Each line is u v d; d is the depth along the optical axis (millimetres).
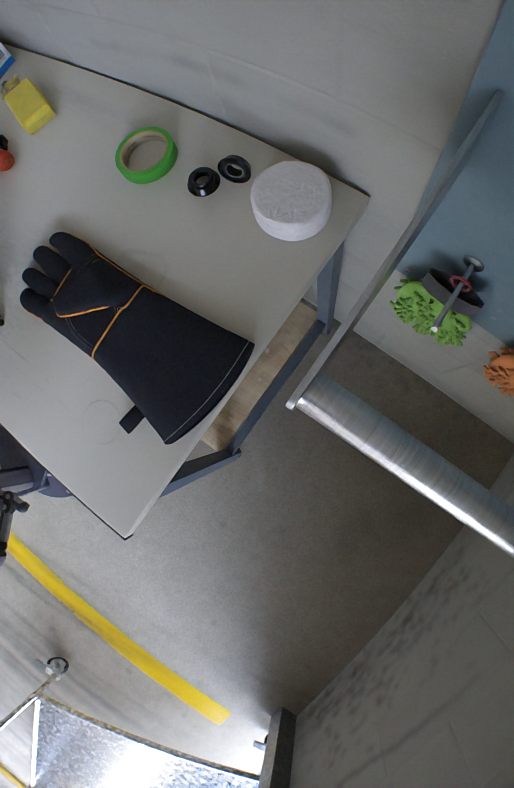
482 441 1298
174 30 439
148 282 595
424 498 1311
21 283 631
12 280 635
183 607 1396
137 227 607
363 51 324
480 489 273
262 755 1294
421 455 278
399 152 436
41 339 615
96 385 593
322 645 1311
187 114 615
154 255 598
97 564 1458
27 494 1407
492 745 541
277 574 1360
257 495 1395
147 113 628
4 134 677
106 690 1408
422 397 1343
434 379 1257
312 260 562
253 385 1245
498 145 309
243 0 336
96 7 461
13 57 704
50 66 681
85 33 544
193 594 1395
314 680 1301
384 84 350
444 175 268
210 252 585
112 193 620
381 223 621
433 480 274
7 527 467
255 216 555
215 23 391
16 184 656
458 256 525
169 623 1397
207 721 1339
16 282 633
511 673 639
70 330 583
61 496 1453
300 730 1183
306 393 293
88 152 638
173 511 1433
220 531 1402
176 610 1398
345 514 1346
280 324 575
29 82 640
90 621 1443
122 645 1415
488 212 401
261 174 535
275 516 1380
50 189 642
